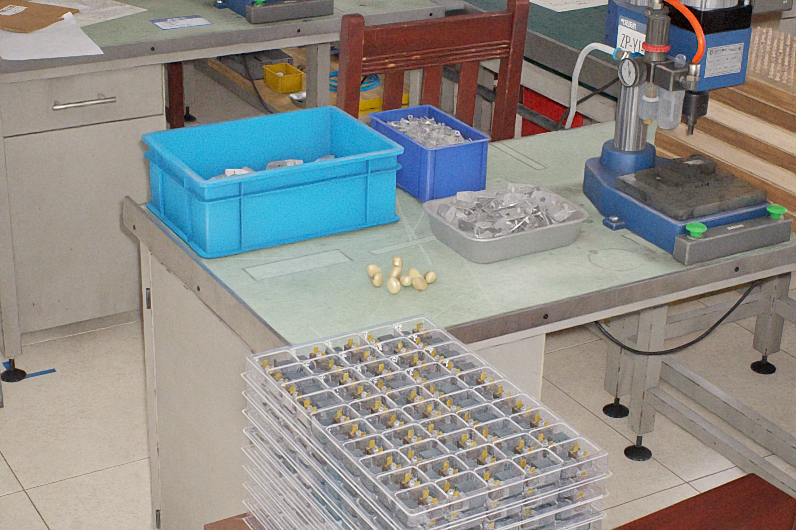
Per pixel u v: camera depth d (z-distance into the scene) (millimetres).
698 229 2185
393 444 1646
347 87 2811
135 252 3441
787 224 2278
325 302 2054
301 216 2225
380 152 2248
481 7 3555
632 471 3084
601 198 2366
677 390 3407
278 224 2209
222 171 2378
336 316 2016
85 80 3220
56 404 3264
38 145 3220
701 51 2094
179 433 2374
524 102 4391
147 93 3306
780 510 2156
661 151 2579
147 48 3204
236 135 2366
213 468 2266
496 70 3444
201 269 2097
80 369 3412
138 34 3252
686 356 3562
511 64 2973
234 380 2121
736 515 2141
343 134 2412
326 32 3416
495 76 4963
